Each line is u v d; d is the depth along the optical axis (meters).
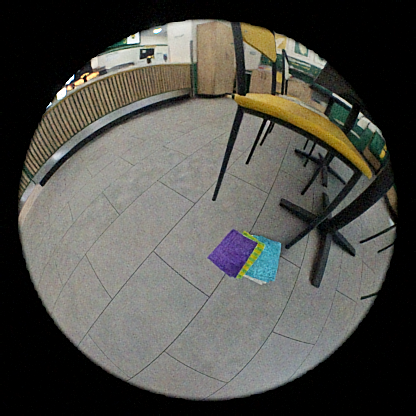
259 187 0.672
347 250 0.423
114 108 1.213
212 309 0.365
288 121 0.188
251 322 0.331
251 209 0.592
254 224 0.548
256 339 0.290
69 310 0.251
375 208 0.621
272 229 0.534
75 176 0.780
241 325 0.328
